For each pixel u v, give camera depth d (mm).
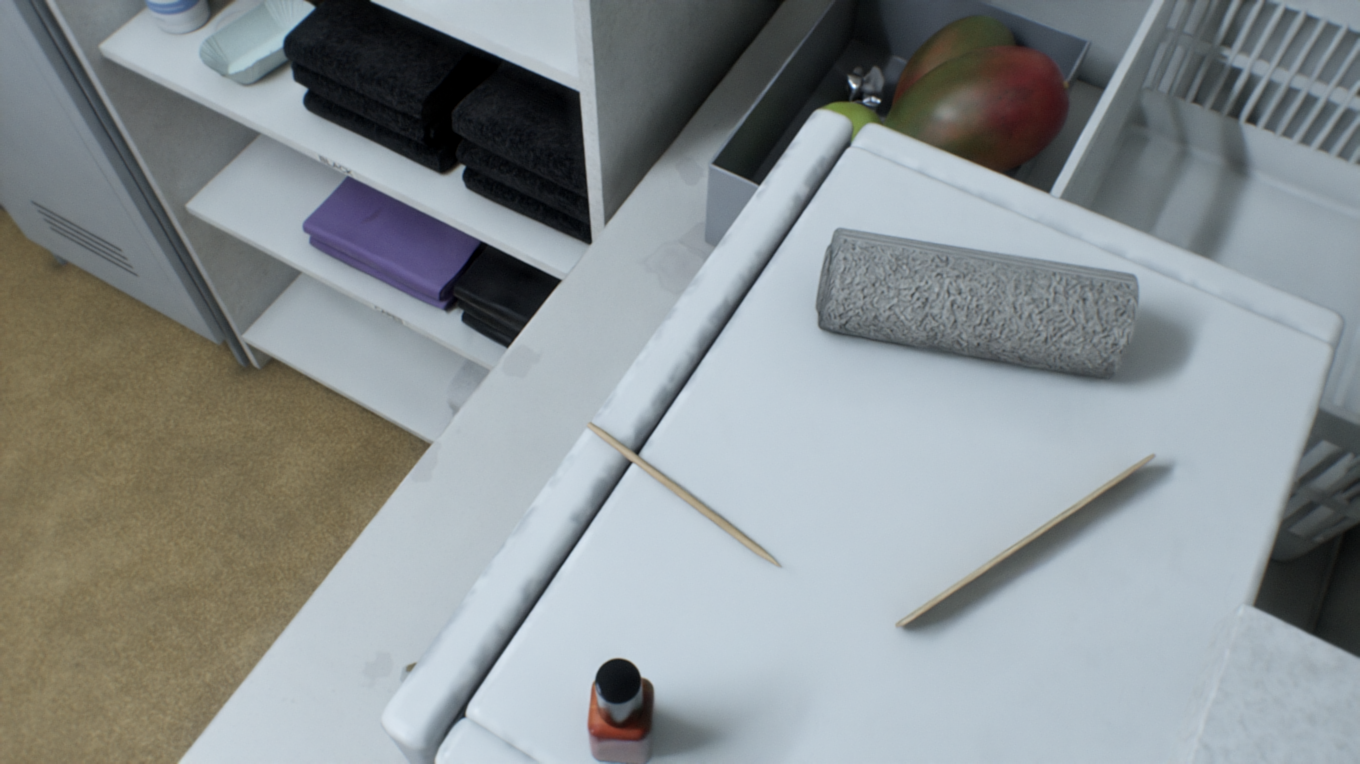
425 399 1861
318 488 1892
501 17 1006
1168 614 494
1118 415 546
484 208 1280
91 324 2062
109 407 1971
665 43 1016
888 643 486
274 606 1783
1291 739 283
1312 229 1010
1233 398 552
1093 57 1092
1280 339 571
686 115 1142
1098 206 1022
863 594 497
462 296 1488
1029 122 854
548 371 929
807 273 590
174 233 1713
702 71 1127
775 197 620
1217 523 517
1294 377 559
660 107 1072
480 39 998
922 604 495
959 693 475
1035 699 474
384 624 815
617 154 1031
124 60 1404
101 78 1439
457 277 1545
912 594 498
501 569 504
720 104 1091
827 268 546
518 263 1504
